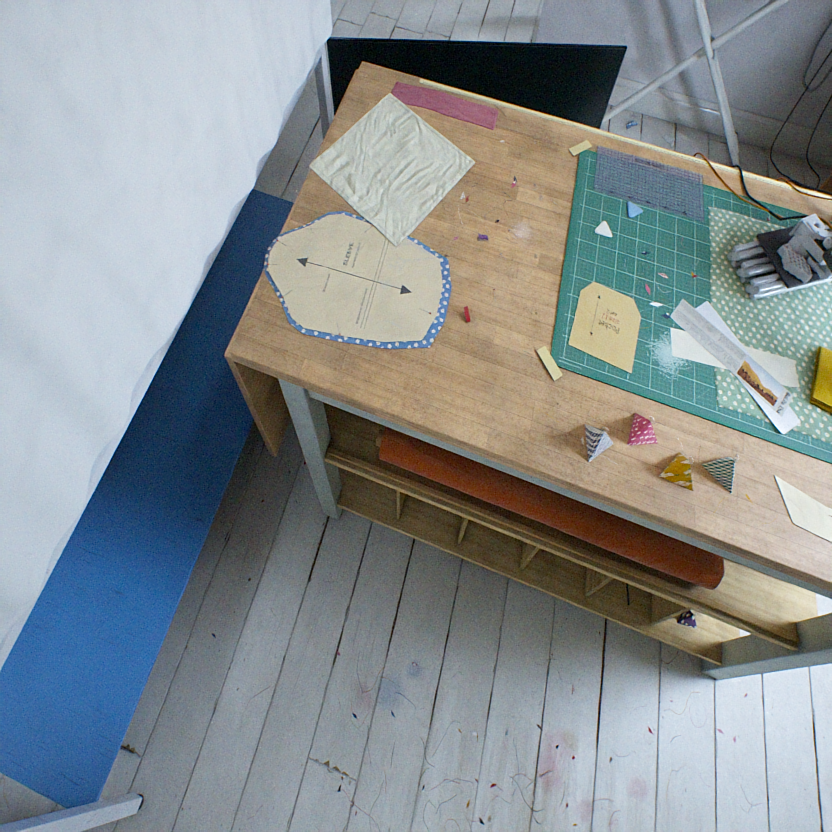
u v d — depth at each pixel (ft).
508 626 5.657
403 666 5.462
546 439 3.252
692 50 8.428
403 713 5.280
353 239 3.878
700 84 8.753
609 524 4.244
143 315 3.259
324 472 4.952
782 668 4.538
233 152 3.821
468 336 3.561
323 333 3.530
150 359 3.510
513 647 5.570
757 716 5.359
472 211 4.055
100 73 2.508
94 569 5.051
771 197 4.219
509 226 4.000
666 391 3.411
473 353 3.504
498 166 4.277
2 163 2.185
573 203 4.110
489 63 6.205
